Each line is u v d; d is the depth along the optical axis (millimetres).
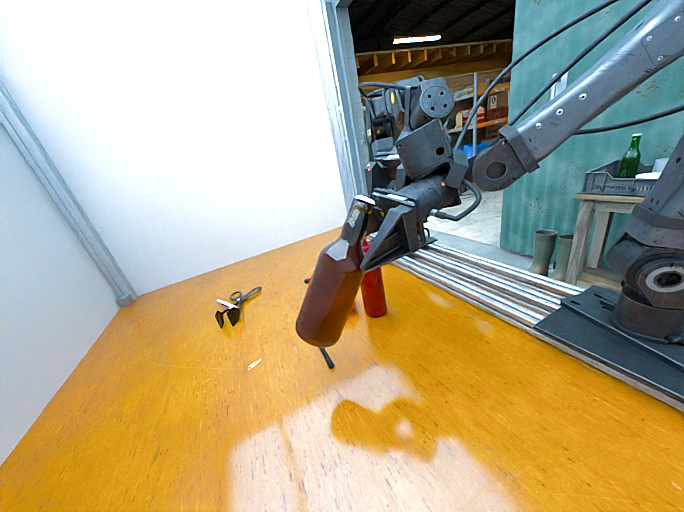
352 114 3946
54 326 624
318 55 1017
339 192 1248
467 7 10028
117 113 825
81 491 358
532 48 389
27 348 539
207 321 713
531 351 413
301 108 1061
